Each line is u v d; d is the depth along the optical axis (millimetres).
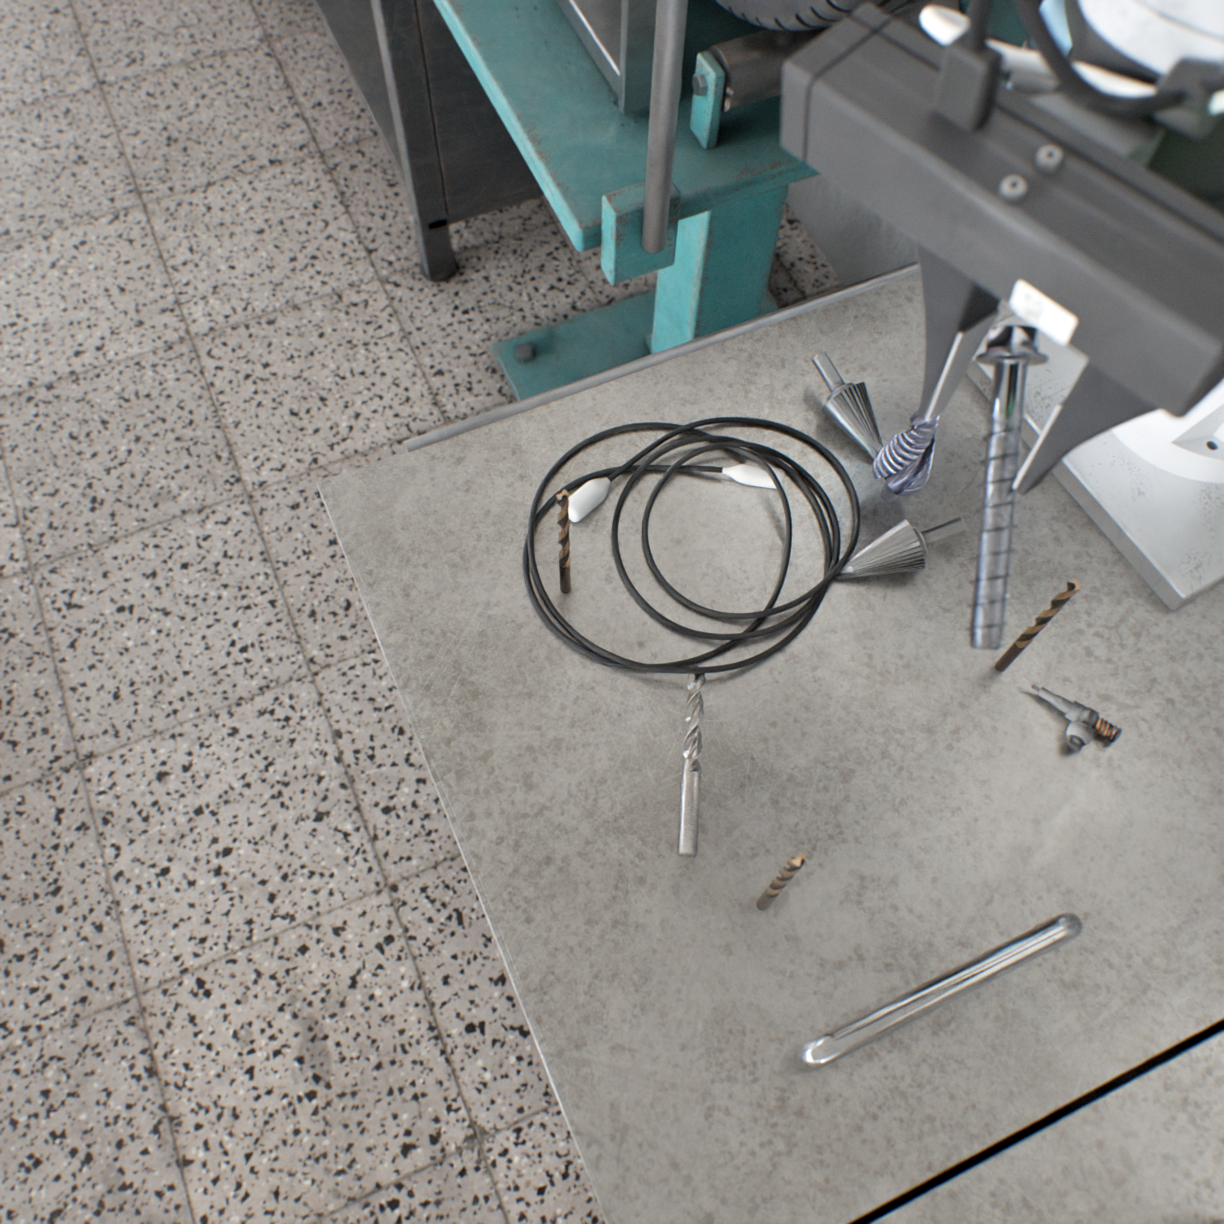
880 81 253
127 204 1747
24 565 1461
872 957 523
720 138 930
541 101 946
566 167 912
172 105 1847
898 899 536
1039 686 586
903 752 569
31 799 1323
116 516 1497
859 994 516
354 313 1659
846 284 1696
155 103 1848
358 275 1692
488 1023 1222
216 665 1404
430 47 1345
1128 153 242
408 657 587
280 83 1876
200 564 1467
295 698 1386
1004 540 371
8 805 1319
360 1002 1229
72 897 1273
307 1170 1155
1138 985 520
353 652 1415
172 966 1242
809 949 524
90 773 1338
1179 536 609
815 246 1737
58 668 1398
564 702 577
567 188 901
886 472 600
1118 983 520
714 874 539
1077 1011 514
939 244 258
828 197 1650
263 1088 1189
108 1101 1180
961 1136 490
